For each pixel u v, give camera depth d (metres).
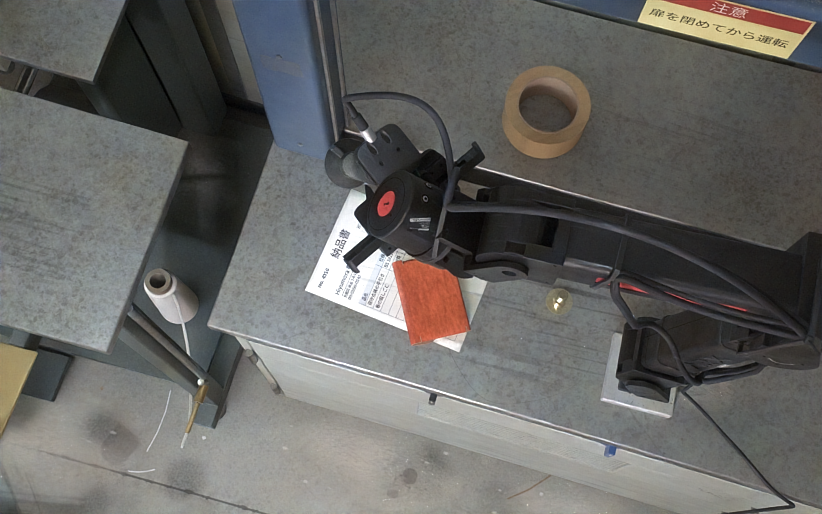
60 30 1.297
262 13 0.977
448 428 1.657
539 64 1.362
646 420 1.228
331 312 1.255
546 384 1.237
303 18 0.964
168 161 1.252
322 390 1.653
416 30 1.370
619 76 1.360
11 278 1.203
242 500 1.914
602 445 1.374
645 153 1.329
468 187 1.308
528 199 0.814
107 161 1.249
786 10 0.750
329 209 1.293
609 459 1.494
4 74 2.146
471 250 0.846
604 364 1.246
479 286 1.270
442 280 1.251
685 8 0.777
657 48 1.373
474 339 1.250
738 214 1.308
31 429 1.939
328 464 1.937
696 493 1.539
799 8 0.748
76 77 1.282
